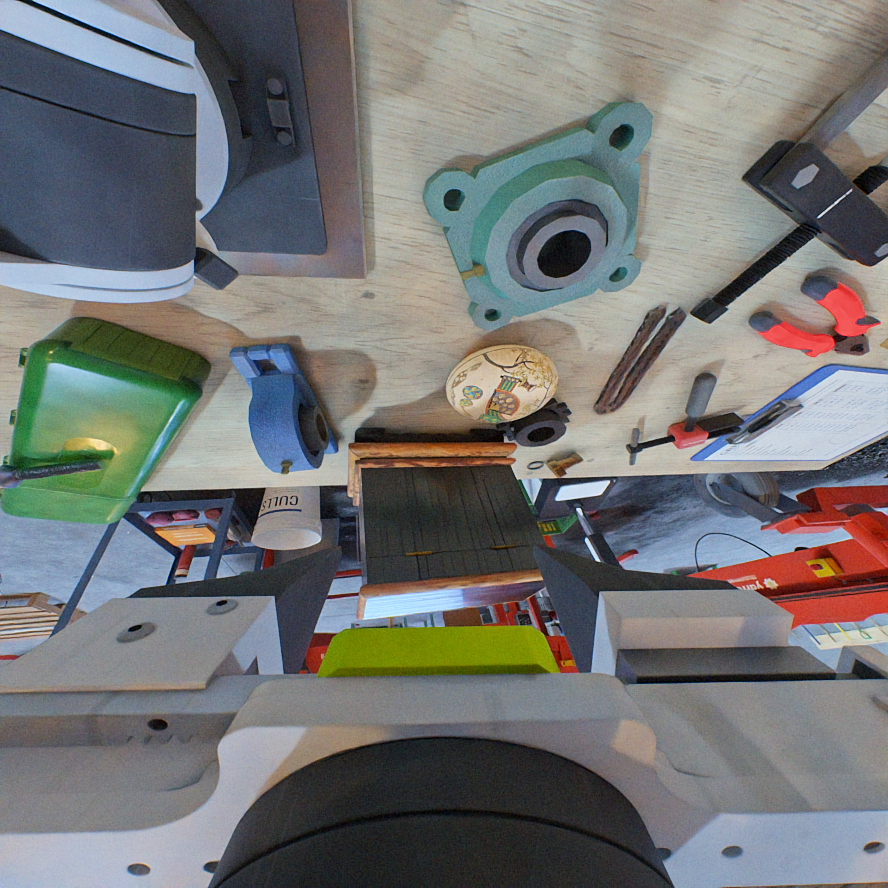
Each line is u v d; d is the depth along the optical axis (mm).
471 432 432
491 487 367
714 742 62
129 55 70
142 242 95
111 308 253
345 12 154
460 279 273
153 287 107
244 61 152
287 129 169
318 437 315
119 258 95
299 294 264
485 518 337
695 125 213
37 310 247
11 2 59
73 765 58
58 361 226
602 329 334
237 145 147
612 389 402
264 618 85
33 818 51
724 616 82
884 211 276
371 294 272
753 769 57
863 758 59
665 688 73
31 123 70
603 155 208
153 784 55
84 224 85
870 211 248
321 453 358
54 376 234
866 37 192
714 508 1920
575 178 202
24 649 4099
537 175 204
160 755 60
